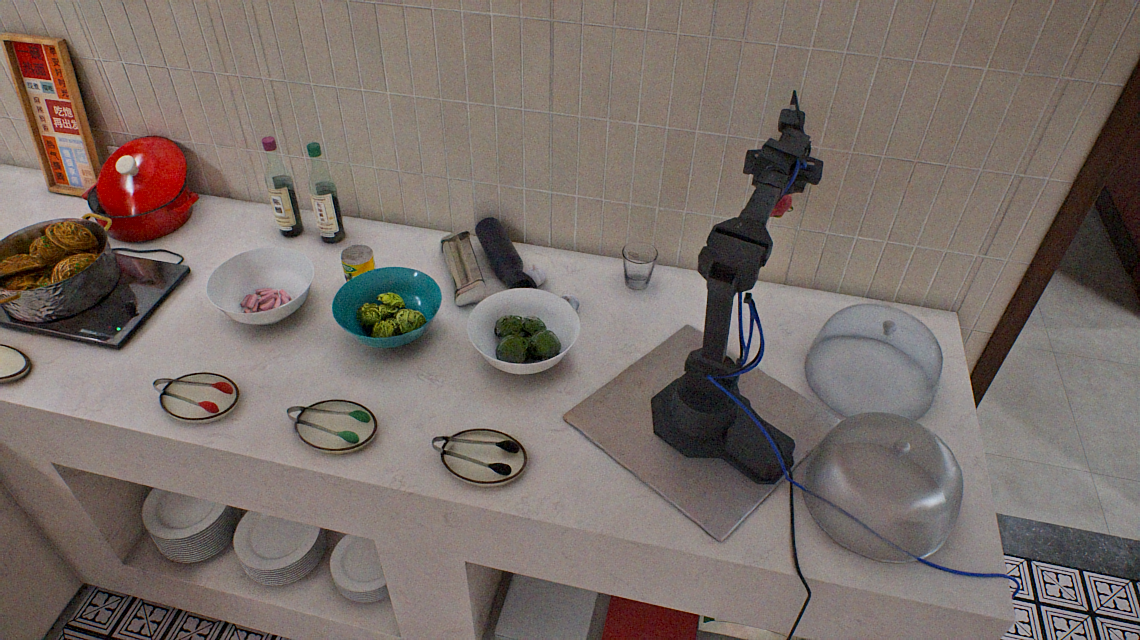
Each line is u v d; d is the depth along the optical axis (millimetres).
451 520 1497
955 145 1583
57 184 2194
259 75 1878
